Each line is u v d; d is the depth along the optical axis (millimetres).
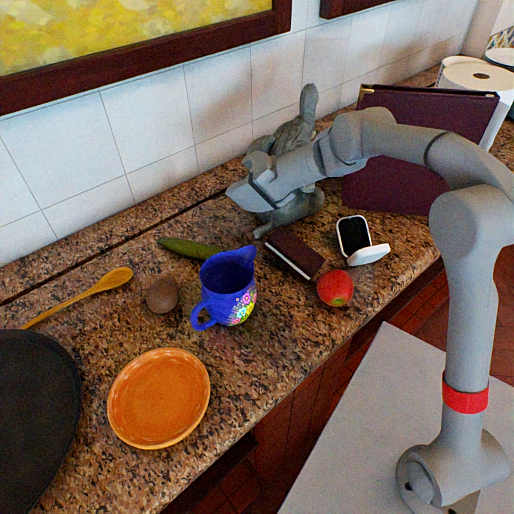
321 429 1419
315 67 1119
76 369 614
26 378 623
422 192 859
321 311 717
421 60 1507
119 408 580
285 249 747
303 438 1263
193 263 806
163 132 892
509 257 2043
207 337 679
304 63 1079
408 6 1256
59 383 617
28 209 778
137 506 501
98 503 503
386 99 723
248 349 662
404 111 734
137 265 804
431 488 466
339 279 683
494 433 620
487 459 469
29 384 616
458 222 340
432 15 1382
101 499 507
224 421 576
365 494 562
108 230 882
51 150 744
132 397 595
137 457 542
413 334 1696
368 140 482
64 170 783
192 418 570
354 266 796
